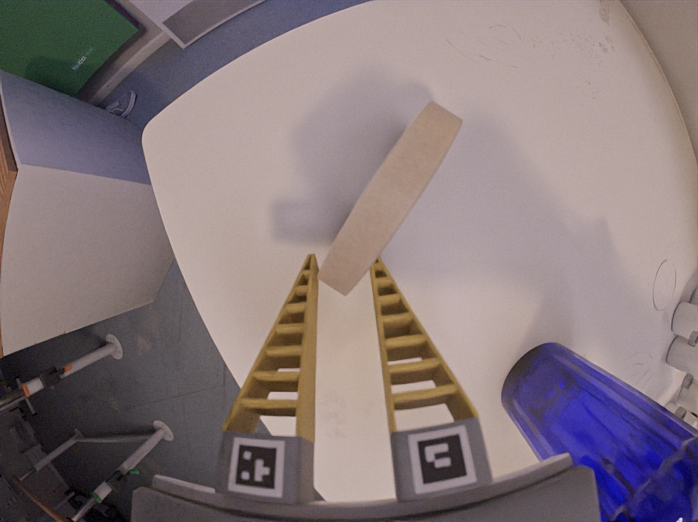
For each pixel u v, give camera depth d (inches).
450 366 8.20
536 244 7.56
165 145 8.06
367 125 7.56
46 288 16.47
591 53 6.33
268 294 8.34
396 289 4.40
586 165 7.06
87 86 31.98
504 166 7.37
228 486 2.19
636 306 7.38
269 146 7.83
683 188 6.45
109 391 46.44
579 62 6.50
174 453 46.65
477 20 6.74
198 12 29.21
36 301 15.49
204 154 7.99
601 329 7.64
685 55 3.90
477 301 7.90
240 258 8.28
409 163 3.26
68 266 18.67
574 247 7.44
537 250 7.57
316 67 7.42
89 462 55.07
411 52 7.14
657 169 6.60
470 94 7.18
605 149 6.88
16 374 56.40
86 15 16.81
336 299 8.20
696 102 4.71
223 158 7.97
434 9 6.82
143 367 43.88
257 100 7.67
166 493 2.16
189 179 8.13
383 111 7.47
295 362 4.01
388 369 3.30
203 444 45.02
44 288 16.18
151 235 30.67
